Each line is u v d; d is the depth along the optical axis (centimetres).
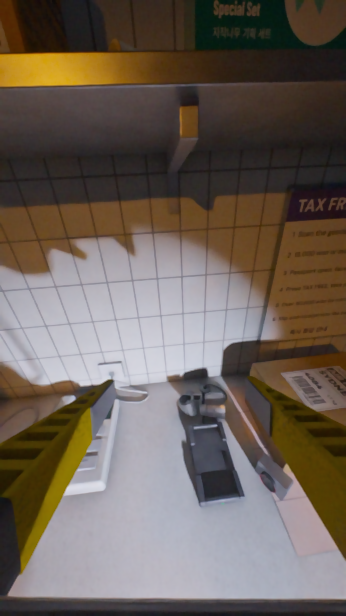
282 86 16.7
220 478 39.6
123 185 36.8
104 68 14.9
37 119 20.0
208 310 52.0
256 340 58.8
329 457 5.8
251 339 58.4
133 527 34.6
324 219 42.9
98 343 53.9
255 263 46.8
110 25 27.4
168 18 27.6
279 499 36.8
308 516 34.6
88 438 9.0
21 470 5.7
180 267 45.6
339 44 21.0
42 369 56.5
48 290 45.3
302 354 63.7
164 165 35.9
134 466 43.0
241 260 46.1
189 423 50.9
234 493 36.8
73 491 38.0
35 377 57.7
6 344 51.3
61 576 30.3
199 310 51.8
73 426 7.8
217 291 49.5
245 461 42.7
